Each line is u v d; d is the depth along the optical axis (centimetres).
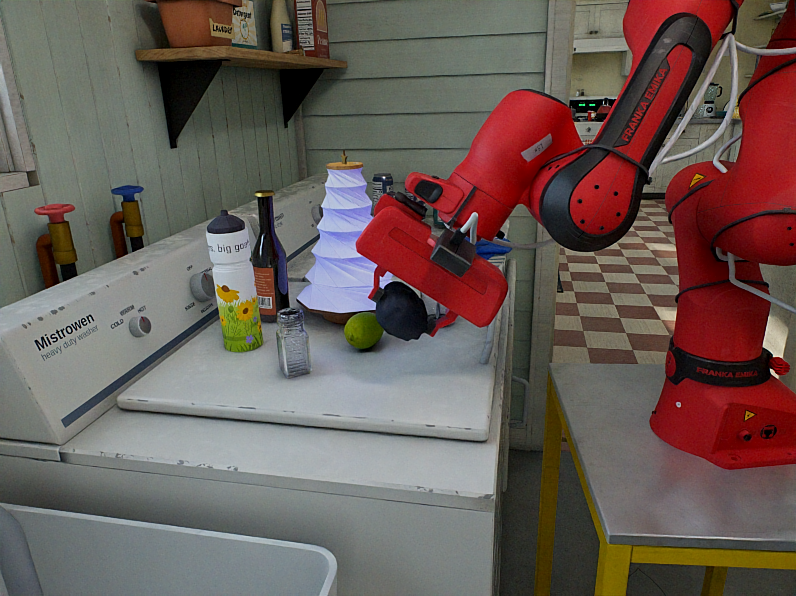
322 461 69.0
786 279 251.3
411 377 83.3
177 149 133.8
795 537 66.4
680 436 82.7
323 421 74.7
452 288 73.8
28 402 72.1
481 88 188.0
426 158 199.0
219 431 75.8
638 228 561.6
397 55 189.8
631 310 361.1
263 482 68.2
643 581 165.3
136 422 78.5
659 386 100.1
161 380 84.7
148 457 71.0
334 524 68.1
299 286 123.7
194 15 114.9
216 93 149.7
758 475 77.0
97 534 70.0
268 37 178.6
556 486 115.6
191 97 127.1
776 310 259.7
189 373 86.5
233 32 125.9
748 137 69.6
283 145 192.8
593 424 89.6
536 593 125.2
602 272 435.0
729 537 66.7
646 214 619.4
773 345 261.2
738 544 66.8
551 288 203.3
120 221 109.2
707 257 79.1
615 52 700.4
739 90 688.4
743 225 67.1
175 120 129.6
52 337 76.2
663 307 364.3
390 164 202.1
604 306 369.0
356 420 73.7
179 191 135.3
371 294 75.5
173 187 132.9
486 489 63.4
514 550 177.8
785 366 77.9
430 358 88.9
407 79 191.9
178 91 127.2
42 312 76.5
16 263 92.2
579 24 671.2
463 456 69.1
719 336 76.7
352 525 67.6
